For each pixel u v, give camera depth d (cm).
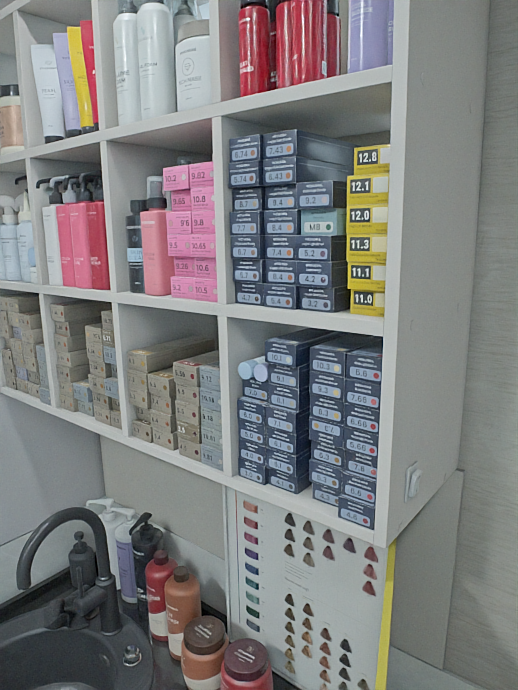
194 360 78.6
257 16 58.4
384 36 51.1
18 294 115.9
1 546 123.3
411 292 54.2
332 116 63.3
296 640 102.1
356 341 64.3
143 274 80.1
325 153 62.6
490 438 74.6
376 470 59.2
